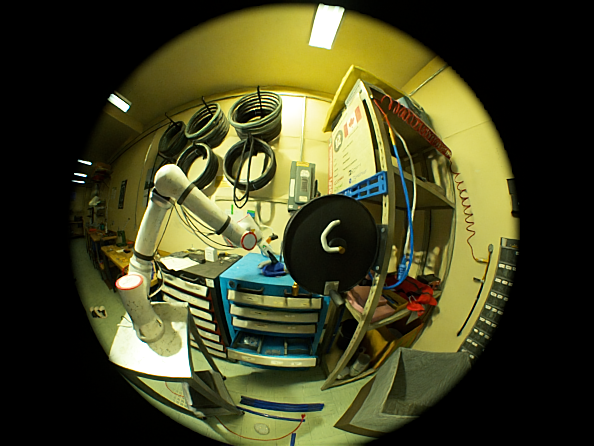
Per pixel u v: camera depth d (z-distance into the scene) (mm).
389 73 417
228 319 617
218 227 411
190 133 850
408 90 470
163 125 864
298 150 1158
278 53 478
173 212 1075
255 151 1103
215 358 650
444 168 508
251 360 434
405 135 641
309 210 370
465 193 335
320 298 617
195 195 323
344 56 423
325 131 1063
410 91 454
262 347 605
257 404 273
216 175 1104
